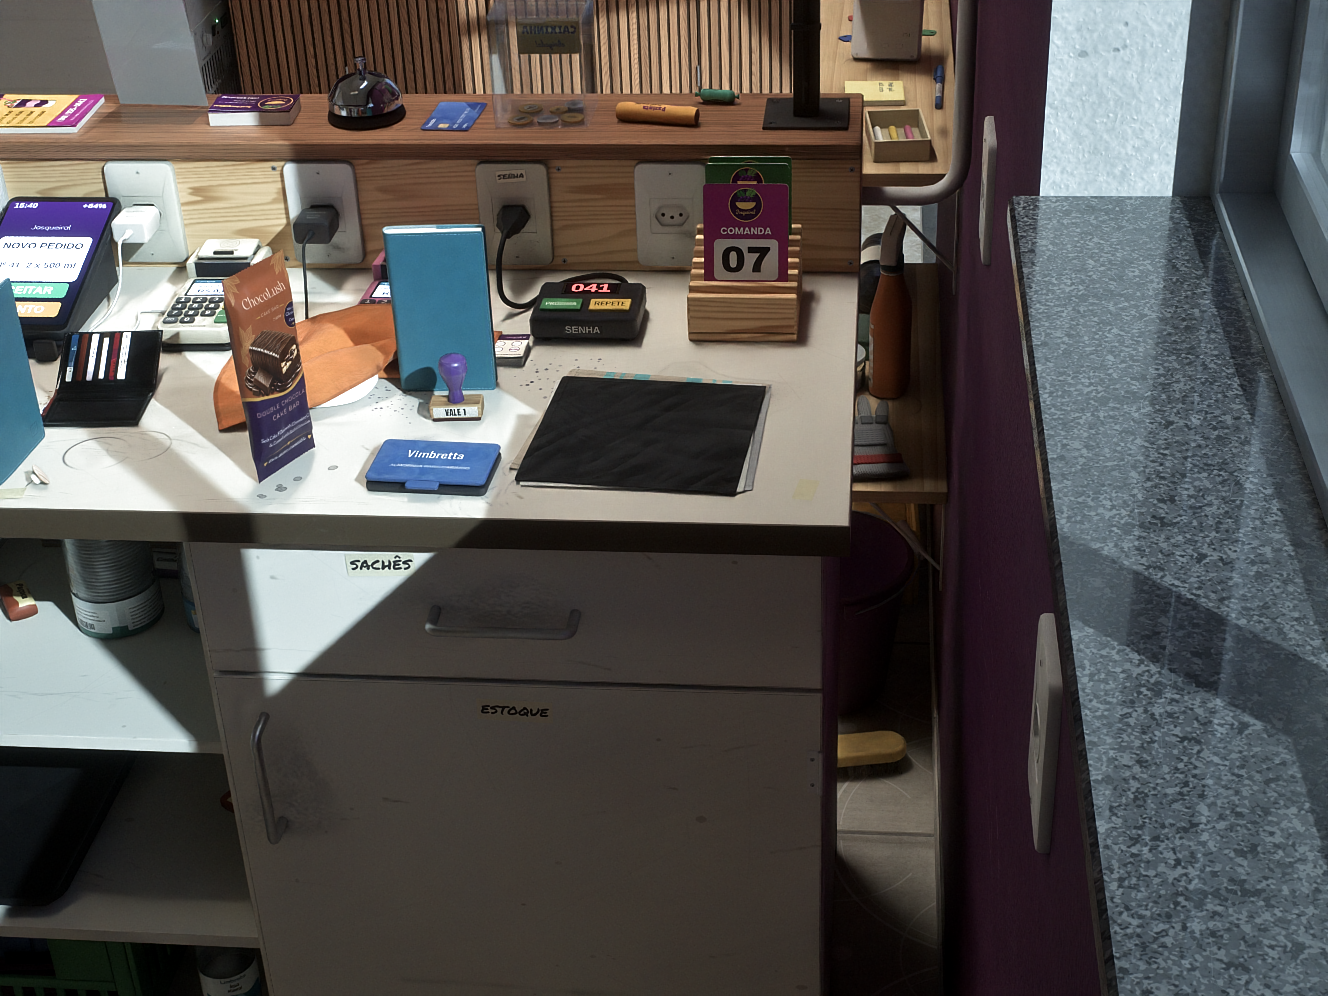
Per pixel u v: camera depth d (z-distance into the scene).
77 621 2.128
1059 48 1.211
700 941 1.974
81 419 1.893
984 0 1.985
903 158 2.395
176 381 1.966
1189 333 1.083
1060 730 1.055
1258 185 1.217
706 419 1.845
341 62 4.883
